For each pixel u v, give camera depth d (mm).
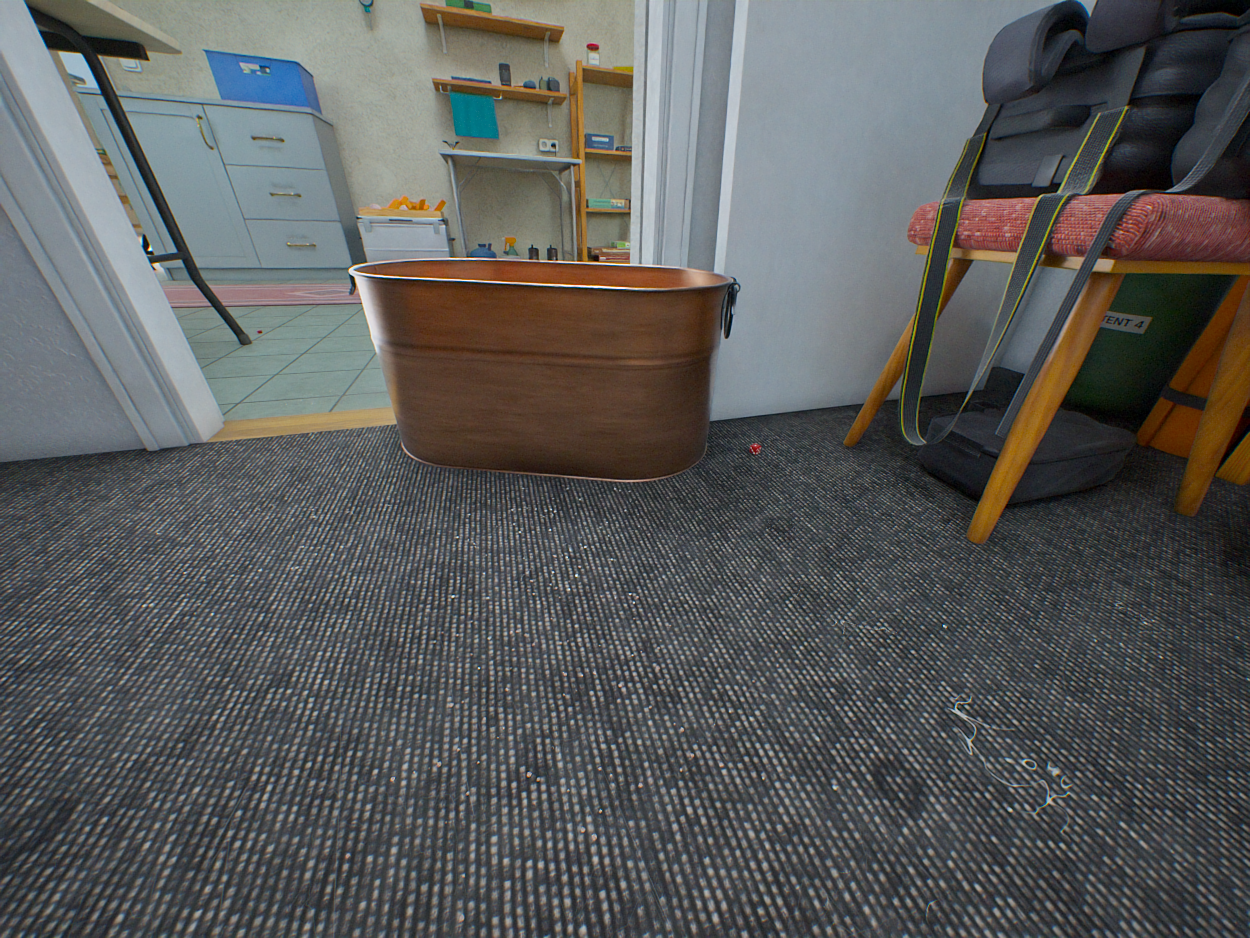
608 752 341
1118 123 476
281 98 2224
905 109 765
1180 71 450
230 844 285
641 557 539
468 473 703
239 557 519
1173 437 827
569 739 348
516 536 568
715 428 885
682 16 692
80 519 572
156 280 719
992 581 520
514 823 299
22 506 593
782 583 507
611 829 298
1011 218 508
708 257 901
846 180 785
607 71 2632
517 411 652
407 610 457
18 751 329
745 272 797
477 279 867
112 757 327
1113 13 437
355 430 828
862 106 739
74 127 593
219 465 702
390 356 647
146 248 2504
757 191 742
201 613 446
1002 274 1000
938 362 1052
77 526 559
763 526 602
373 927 254
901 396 671
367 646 418
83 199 593
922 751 348
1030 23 502
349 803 306
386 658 407
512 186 3010
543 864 281
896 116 766
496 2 2561
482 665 403
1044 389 513
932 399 1076
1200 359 783
